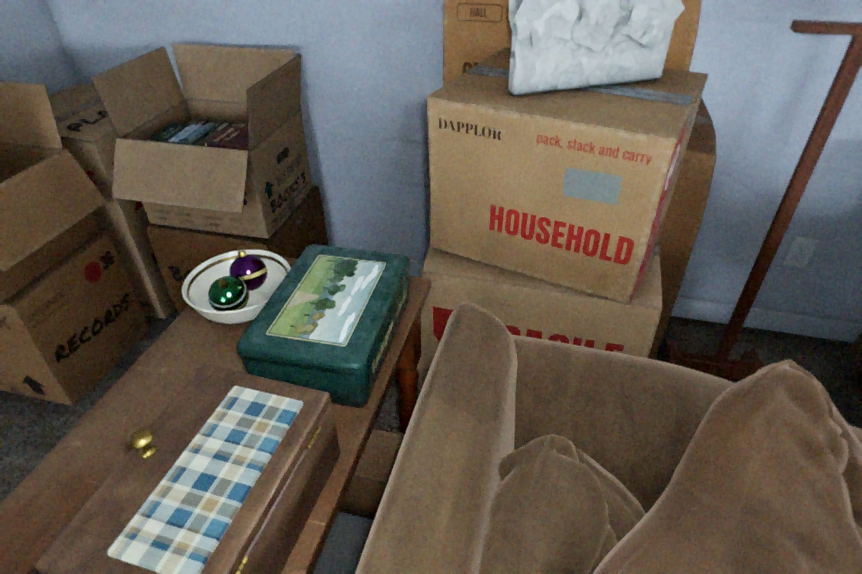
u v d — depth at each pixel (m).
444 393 0.675
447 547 0.548
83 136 1.660
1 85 1.545
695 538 0.487
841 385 1.769
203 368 0.648
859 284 1.795
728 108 1.581
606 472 0.697
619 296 0.973
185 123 1.914
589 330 1.040
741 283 1.901
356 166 2.014
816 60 1.458
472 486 0.615
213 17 1.812
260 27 1.792
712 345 1.923
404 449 0.616
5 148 1.651
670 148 0.792
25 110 1.564
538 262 1.015
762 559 0.488
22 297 1.520
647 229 0.878
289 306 0.780
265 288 0.937
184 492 0.513
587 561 0.585
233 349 0.836
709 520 0.502
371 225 2.157
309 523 0.614
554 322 1.051
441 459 0.607
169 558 0.465
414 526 0.542
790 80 1.500
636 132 0.802
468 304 0.823
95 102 1.871
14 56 1.850
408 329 0.869
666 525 0.504
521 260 1.031
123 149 1.643
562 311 1.032
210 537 0.479
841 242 1.728
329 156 2.017
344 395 0.729
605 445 0.786
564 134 0.857
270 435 0.564
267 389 0.620
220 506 0.502
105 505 0.510
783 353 1.882
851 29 1.141
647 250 0.924
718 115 1.599
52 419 1.703
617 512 0.652
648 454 0.775
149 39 1.920
